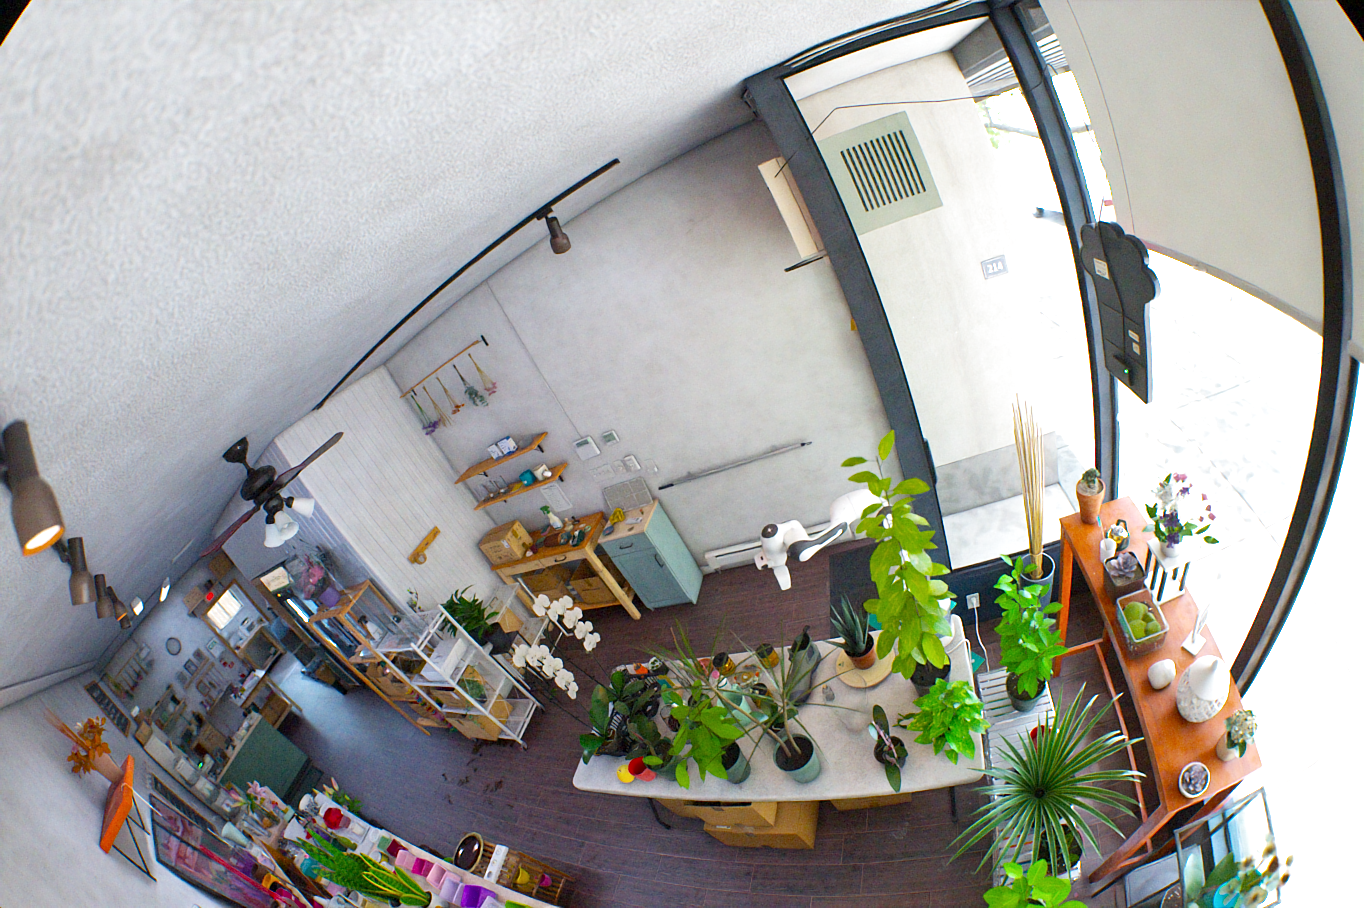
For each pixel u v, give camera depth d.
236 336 0.852
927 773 1.362
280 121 0.362
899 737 1.536
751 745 1.824
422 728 3.902
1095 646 1.741
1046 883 0.667
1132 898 0.653
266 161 0.413
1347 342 0.233
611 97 1.020
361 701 5.074
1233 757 0.514
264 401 1.641
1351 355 0.226
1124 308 1.060
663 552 3.703
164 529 1.812
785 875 1.826
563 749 3.188
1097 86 0.717
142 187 0.237
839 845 1.843
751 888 1.834
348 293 1.285
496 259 2.581
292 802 3.751
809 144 1.431
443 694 3.264
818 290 2.675
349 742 4.391
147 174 0.230
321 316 1.283
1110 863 0.871
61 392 0.312
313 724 5.119
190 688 5.171
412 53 0.423
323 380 2.333
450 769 3.439
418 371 3.690
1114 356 1.221
